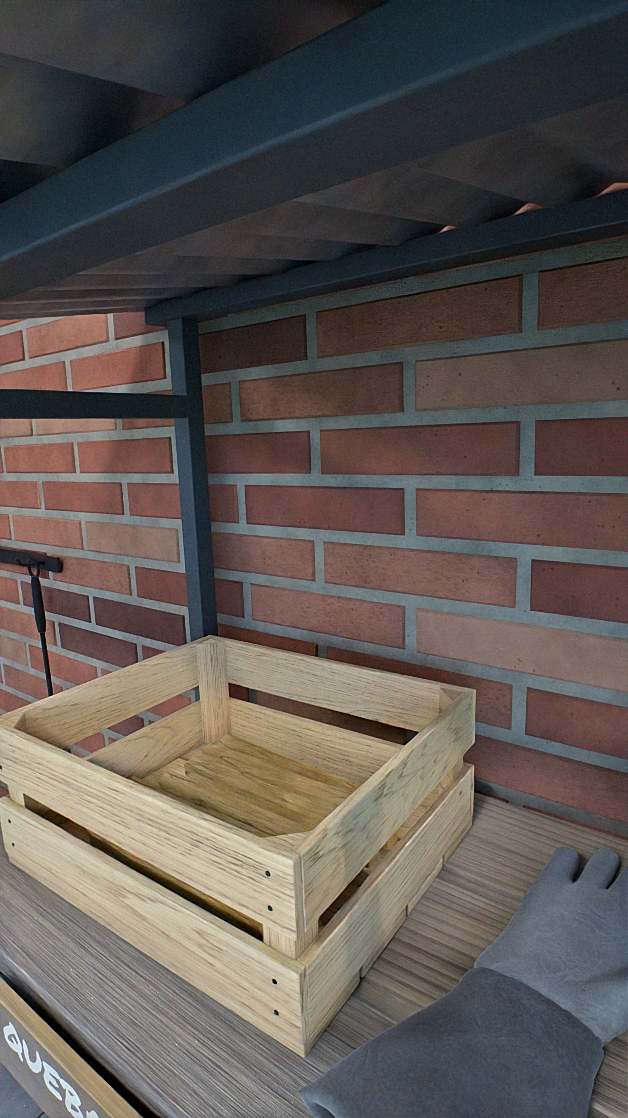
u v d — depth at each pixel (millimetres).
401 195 424
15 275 314
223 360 839
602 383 563
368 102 166
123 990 449
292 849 376
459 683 706
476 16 145
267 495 831
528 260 586
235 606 907
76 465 1097
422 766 510
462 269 625
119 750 690
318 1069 386
